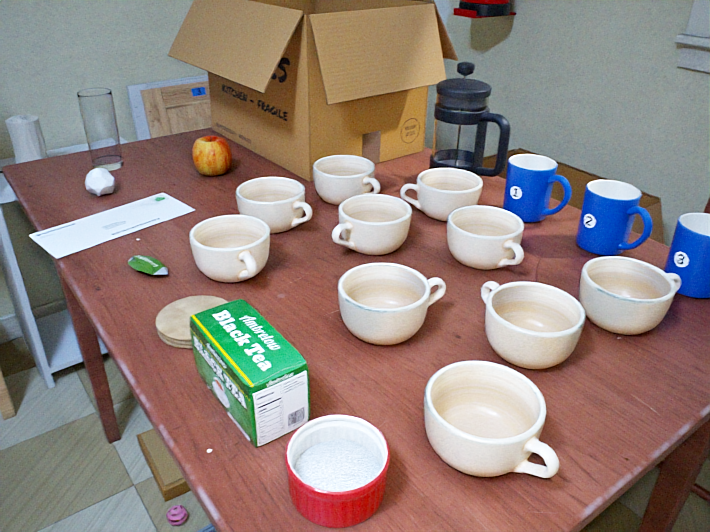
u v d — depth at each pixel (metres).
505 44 1.877
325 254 0.906
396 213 0.950
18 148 1.490
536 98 1.842
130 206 1.043
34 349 1.702
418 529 0.499
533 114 1.869
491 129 2.024
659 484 0.983
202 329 0.607
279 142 1.198
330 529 0.498
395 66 1.119
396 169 1.218
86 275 0.844
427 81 1.168
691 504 1.413
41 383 1.750
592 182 0.922
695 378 0.670
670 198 1.589
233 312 0.635
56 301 1.961
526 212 0.999
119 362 0.684
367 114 1.176
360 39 1.068
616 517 1.381
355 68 1.066
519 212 1.003
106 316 0.758
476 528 0.500
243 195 0.988
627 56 1.572
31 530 1.327
